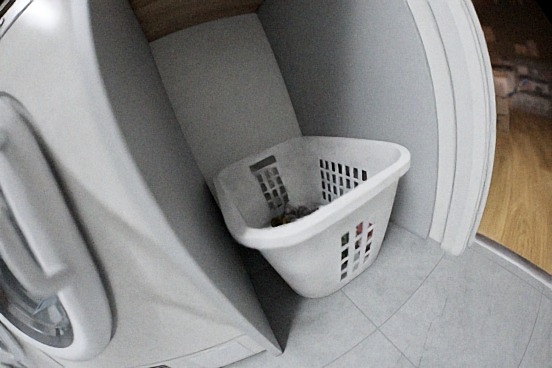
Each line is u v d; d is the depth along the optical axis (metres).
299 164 0.726
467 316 0.171
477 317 0.152
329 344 0.280
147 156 0.156
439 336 0.181
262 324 0.294
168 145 0.277
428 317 0.227
